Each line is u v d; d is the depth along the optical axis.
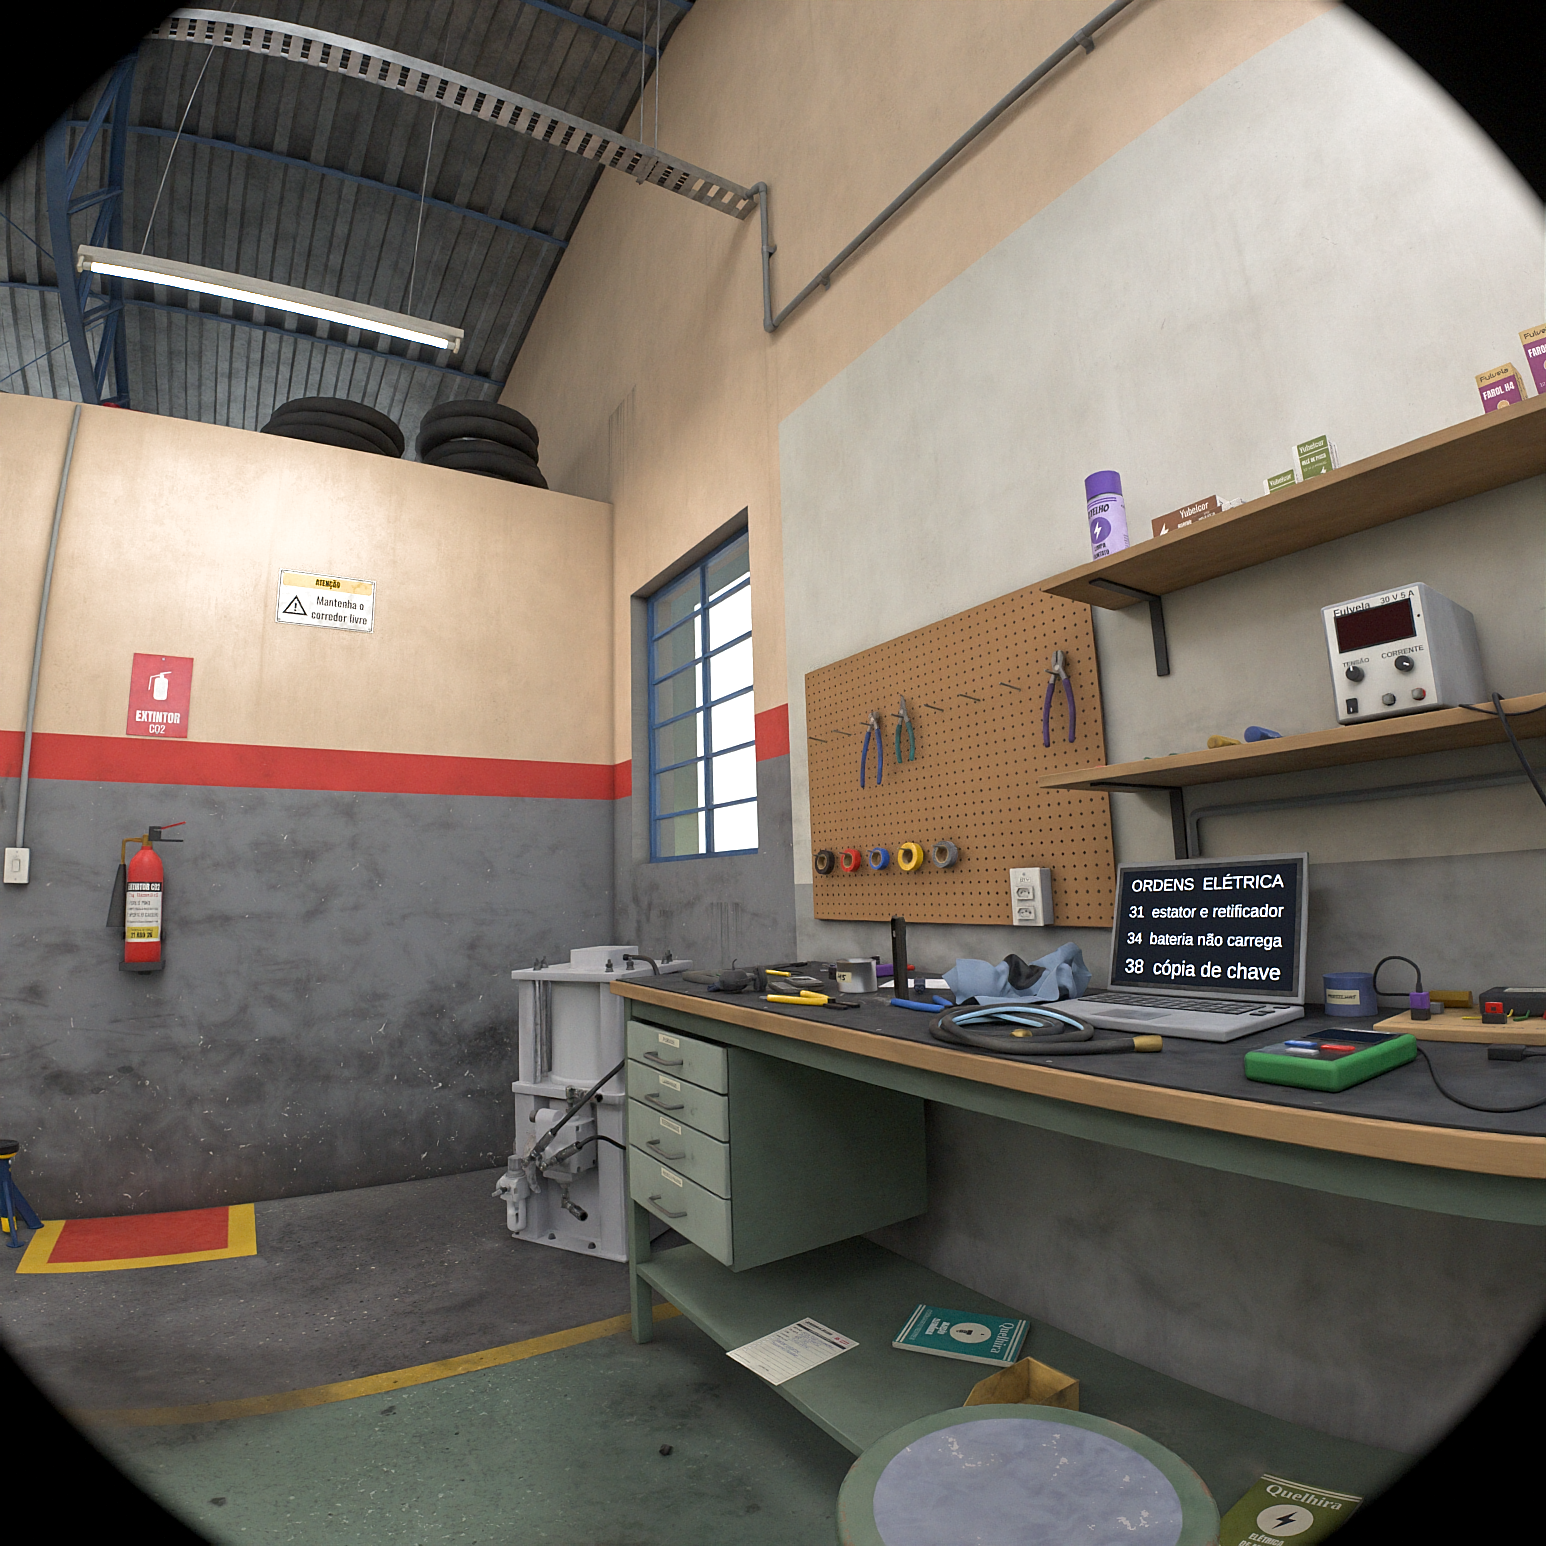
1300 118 1.257
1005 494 1.843
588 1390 1.670
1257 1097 0.740
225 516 2.984
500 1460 1.415
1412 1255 1.063
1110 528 1.452
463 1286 2.159
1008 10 1.851
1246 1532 0.869
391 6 3.337
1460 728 0.905
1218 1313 1.305
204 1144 2.665
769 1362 1.456
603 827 3.639
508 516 3.603
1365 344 1.195
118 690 2.722
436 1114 3.102
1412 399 1.138
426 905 3.200
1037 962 1.435
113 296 4.441
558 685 3.620
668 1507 1.295
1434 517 1.116
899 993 1.536
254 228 4.372
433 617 3.369
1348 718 0.998
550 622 3.641
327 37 2.078
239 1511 1.159
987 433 1.896
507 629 3.532
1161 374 1.515
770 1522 1.254
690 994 1.692
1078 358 1.682
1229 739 1.195
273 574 3.056
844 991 1.647
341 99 3.767
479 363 5.713
